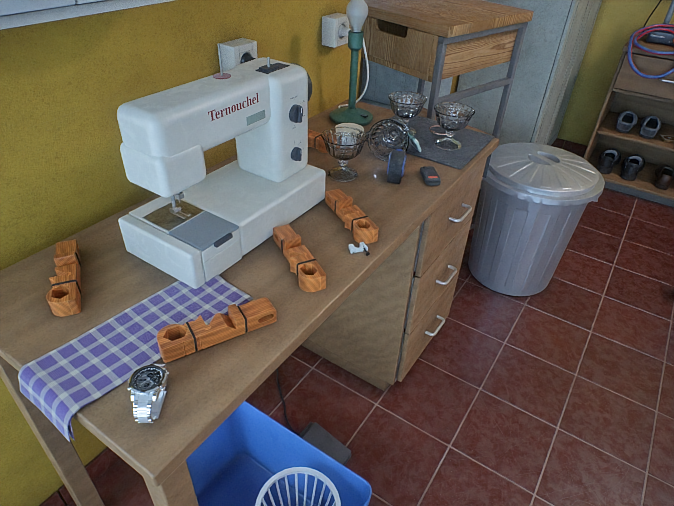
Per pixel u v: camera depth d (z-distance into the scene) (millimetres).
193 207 908
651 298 2034
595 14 2641
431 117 1742
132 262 893
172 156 748
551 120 2688
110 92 964
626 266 2206
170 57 1050
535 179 1712
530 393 1622
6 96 812
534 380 1666
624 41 2712
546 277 1970
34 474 1155
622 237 2395
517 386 1643
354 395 1588
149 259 876
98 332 750
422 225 1219
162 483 627
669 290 2081
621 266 2204
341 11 1502
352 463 1400
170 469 599
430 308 1530
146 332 754
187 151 768
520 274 1926
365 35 1834
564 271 2159
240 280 864
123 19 932
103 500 1290
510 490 1355
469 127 2210
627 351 1790
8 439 1059
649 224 2501
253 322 757
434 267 1383
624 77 2430
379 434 1478
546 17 2189
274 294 838
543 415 1555
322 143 1276
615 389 1649
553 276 2127
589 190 1720
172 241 822
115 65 952
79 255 894
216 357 722
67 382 673
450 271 1575
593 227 2458
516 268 1910
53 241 978
